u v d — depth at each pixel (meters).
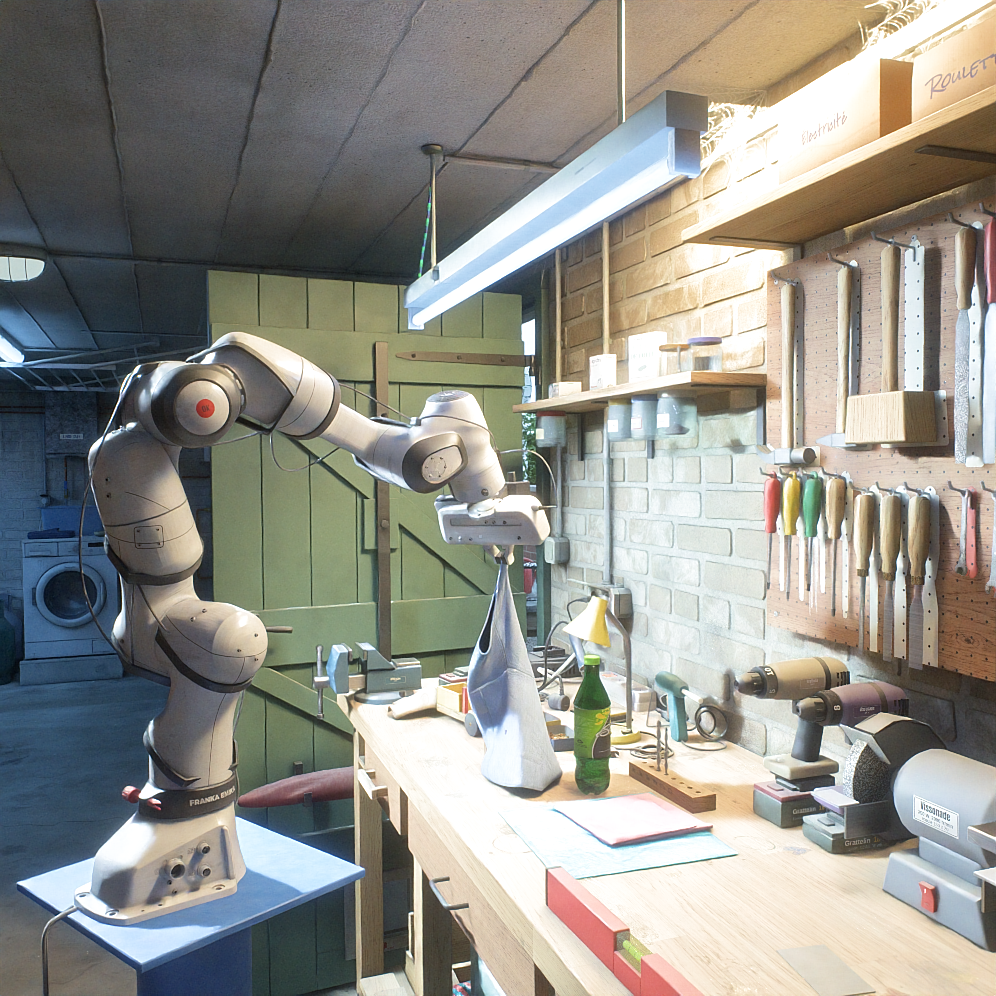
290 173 2.219
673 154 1.069
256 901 1.240
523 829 1.425
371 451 1.527
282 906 1.233
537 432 2.464
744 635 1.859
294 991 2.576
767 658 1.789
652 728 1.984
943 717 1.383
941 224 1.314
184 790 1.262
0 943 2.908
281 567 2.532
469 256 1.741
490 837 1.400
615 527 2.372
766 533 1.778
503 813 1.492
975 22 1.310
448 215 2.605
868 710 1.341
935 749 1.206
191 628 1.235
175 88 1.734
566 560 2.644
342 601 2.605
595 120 1.908
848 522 1.503
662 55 1.612
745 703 1.854
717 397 1.929
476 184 2.325
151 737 1.280
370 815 2.352
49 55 1.596
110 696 6.128
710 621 1.967
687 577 2.051
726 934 1.102
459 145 2.053
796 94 1.671
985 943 1.059
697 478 2.005
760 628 1.804
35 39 1.537
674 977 0.920
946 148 1.165
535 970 1.159
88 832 3.804
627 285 2.288
